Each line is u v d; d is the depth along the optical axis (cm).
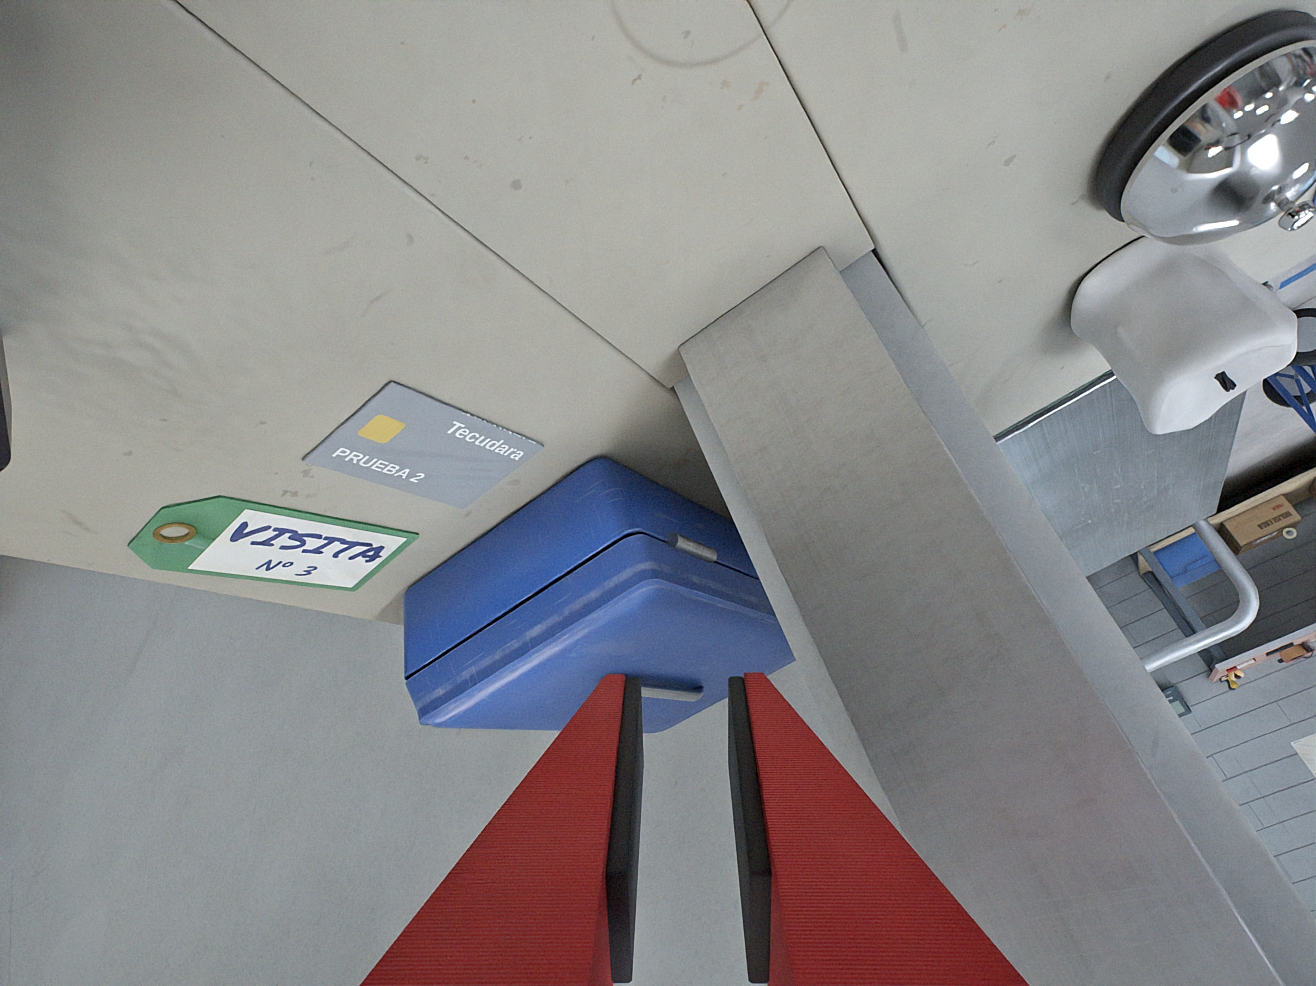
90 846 107.2
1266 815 447.6
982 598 26.1
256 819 93.7
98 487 30.1
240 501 33.2
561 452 38.4
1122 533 138.0
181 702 106.0
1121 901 22.5
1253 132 29.8
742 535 33.6
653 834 69.6
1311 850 435.6
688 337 34.5
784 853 7.4
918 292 37.5
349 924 83.2
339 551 38.7
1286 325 36.8
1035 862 23.6
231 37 19.4
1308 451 460.0
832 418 30.3
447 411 32.8
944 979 6.1
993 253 37.0
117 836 105.1
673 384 36.9
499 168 24.6
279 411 30.0
